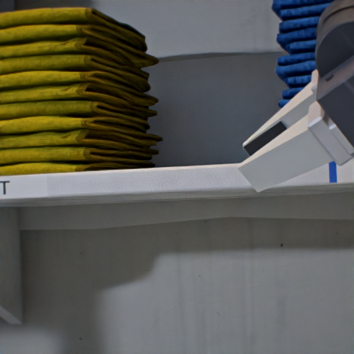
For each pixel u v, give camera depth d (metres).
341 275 0.970
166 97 1.024
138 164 0.877
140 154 0.877
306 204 0.982
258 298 0.991
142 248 1.025
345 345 0.966
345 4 0.535
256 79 1.000
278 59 0.747
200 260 1.008
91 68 0.793
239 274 0.997
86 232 1.042
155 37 1.031
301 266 0.981
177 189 0.706
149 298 1.021
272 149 0.549
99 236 1.038
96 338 1.034
